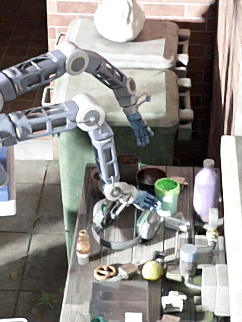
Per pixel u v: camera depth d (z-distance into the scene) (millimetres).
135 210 3469
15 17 7013
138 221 3264
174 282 3119
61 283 4420
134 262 3207
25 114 3020
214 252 3258
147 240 3312
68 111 3001
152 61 4239
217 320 2820
